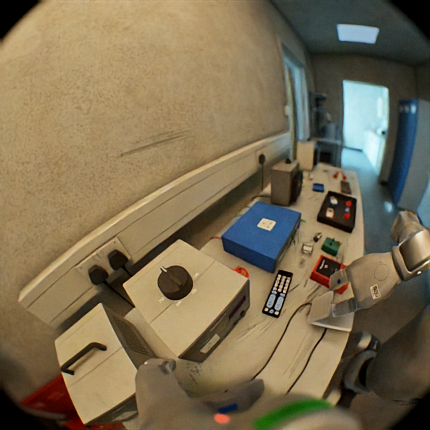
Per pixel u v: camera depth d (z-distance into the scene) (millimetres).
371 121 3091
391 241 1134
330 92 1924
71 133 242
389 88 1014
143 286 312
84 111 245
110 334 213
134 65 279
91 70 204
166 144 461
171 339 211
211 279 307
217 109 570
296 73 1469
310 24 735
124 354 182
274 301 362
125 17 161
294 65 1332
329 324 267
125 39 213
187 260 360
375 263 151
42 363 167
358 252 416
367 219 1534
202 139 565
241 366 254
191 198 547
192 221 650
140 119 368
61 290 257
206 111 533
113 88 273
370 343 237
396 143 1434
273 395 177
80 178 296
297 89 1624
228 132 661
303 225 598
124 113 327
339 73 1551
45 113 169
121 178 386
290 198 689
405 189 1243
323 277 357
